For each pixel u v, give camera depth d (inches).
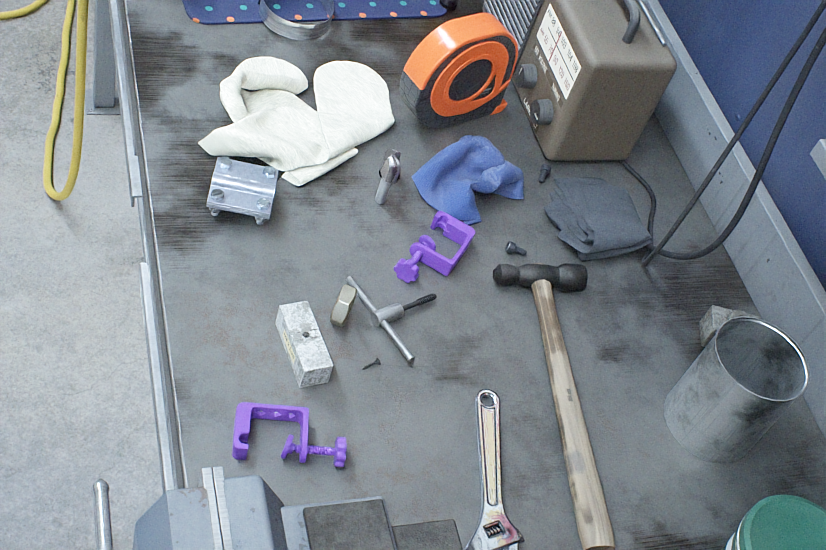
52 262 85.14
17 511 71.82
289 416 39.81
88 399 78.32
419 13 57.66
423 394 42.24
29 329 80.80
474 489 40.09
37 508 72.28
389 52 55.16
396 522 38.45
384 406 41.45
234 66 51.62
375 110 51.90
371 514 33.17
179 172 46.48
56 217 88.03
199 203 45.64
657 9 57.27
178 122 48.35
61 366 79.49
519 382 43.77
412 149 50.98
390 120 51.20
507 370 44.01
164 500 30.67
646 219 51.89
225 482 31.32
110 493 74.20
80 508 73.00
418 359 43.26
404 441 40.67
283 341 41.99
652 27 50.05
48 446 75.27
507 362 44.27
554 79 50.85
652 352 46.57
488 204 49.88
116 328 82.72
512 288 46.93
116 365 80.67
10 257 84.47
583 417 42.51
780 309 48.23
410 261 45.03
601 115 50.39
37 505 72.41
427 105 49.95
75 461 75.05
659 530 40.93
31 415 76.44
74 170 82.19
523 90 54.06
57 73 98.41
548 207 49.95
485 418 41.86
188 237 44.34
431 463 40.35
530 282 46.46
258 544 30.36
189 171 46.65
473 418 42.10
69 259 85.71
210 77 50.73
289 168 47.70
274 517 31.71
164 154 46.92
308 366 40.32
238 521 30.65
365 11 56.62
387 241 46.89
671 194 53.51
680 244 51.35
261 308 42.96
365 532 32.74
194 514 30.46
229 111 47.93
